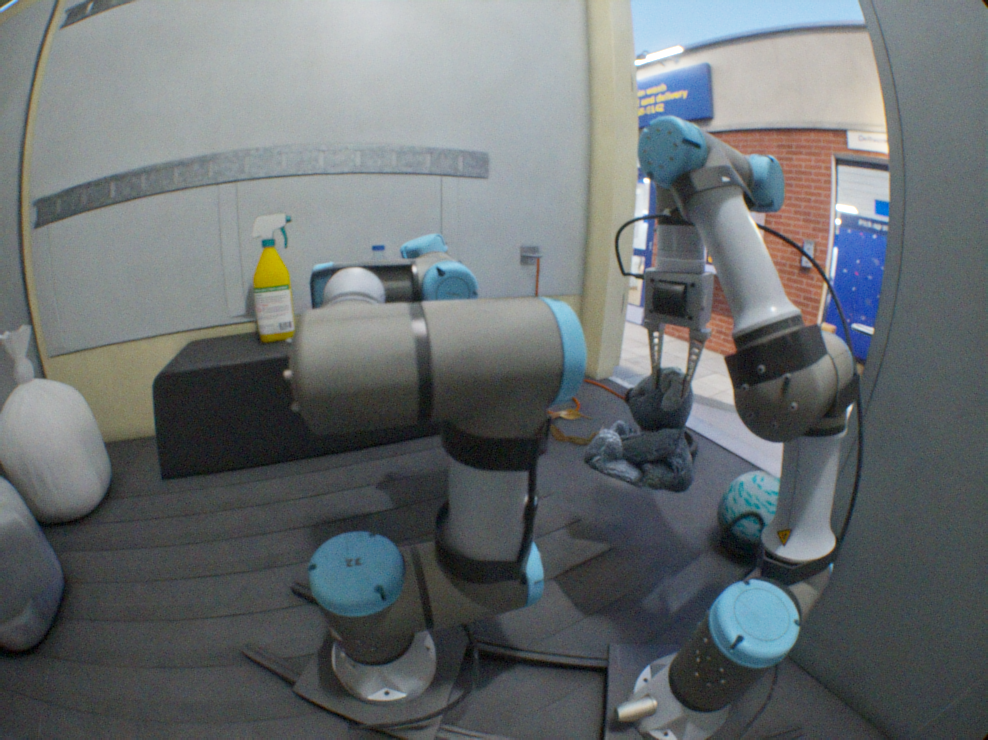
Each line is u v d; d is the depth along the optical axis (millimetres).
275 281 759
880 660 166
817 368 187
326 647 372
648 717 254
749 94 2469
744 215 226
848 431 276
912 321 194
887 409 229
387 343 187
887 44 102
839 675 216
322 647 371
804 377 187
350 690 305
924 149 126
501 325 207
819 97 1800
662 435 499
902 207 177
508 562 268
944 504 148
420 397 196
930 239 155
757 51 2144
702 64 2739
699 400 1419
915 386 196
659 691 263
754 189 270
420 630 290
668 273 406
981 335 112
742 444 865
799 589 229
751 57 2241
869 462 249
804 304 2608
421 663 330
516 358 206
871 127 1439
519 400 216
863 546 242
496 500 255
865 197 3792
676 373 473
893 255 202
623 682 327
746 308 228
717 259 246
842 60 1378
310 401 178
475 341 200
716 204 235
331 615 264
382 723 285
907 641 140
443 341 195
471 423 225
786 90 2080
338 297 250
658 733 240
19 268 526
